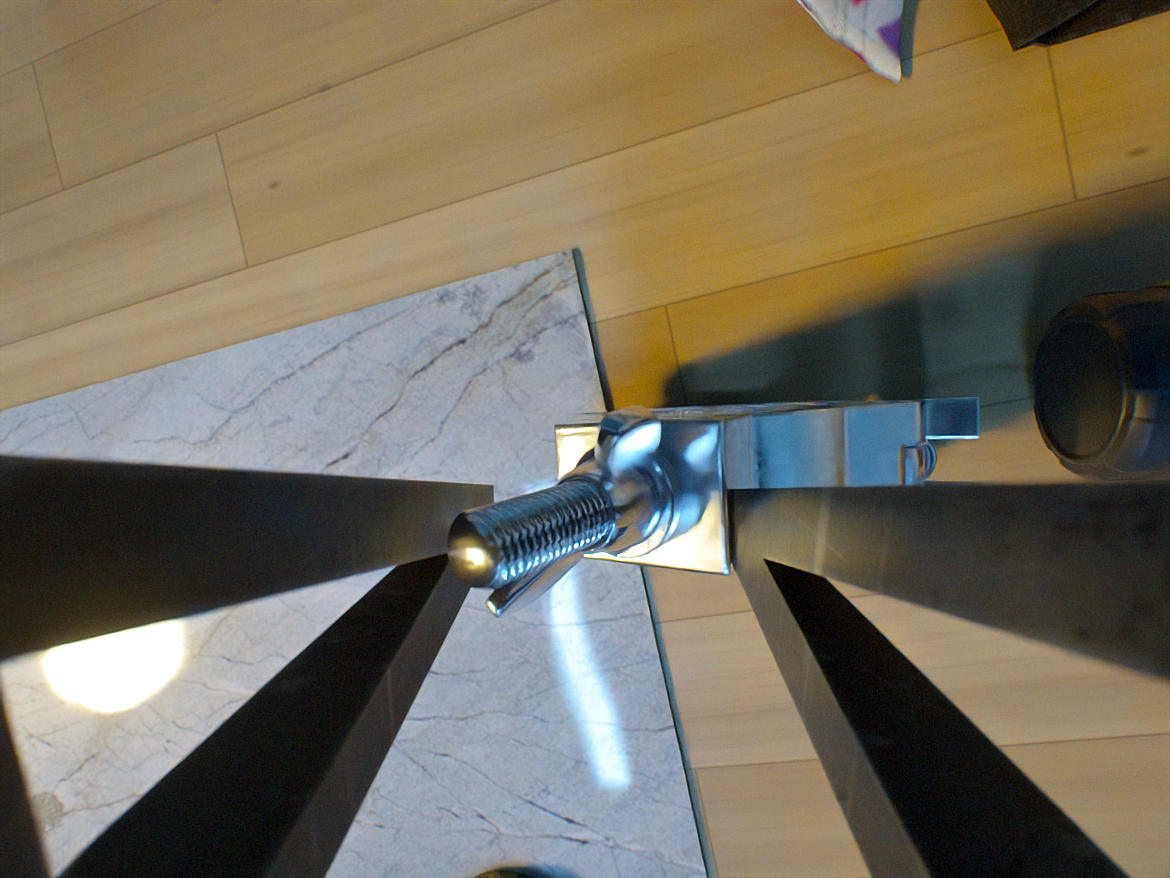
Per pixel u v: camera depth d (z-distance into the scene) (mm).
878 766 54
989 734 159
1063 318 126
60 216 209
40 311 214
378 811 199
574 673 181
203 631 209
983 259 150
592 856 184
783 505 74
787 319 161
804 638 68
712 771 175
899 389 156
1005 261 149
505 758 188
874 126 153
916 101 150
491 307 177
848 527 58
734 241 162
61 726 226
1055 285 147
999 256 149
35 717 229
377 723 63
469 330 179
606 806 182
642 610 175
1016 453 152
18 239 214
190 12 192
